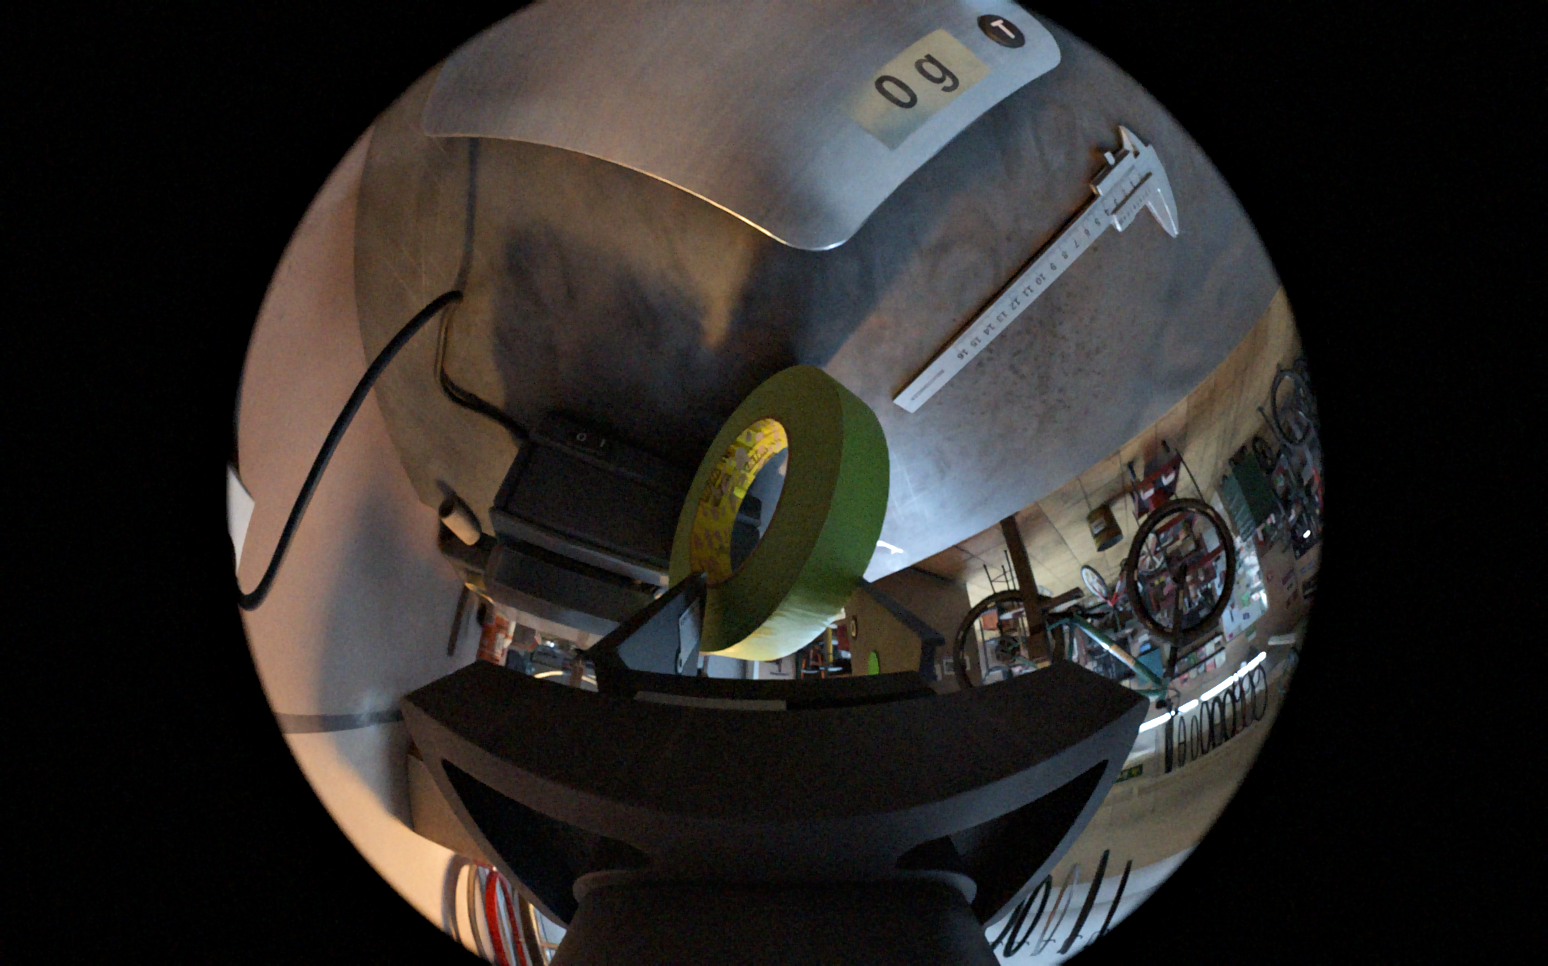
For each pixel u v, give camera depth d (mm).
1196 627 557
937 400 178
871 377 169
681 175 77
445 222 70
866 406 124
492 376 158
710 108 56
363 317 84
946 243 105
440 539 387
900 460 223
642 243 110
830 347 156
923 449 213
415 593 306
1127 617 3645
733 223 106
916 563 2462
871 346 154
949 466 225
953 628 2415
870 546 100
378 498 191
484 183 64
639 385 175
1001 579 2885
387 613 218
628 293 130
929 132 58
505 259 101
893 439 206
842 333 149
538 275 113
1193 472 1334
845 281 127
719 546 177
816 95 52
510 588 473
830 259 119
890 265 118
